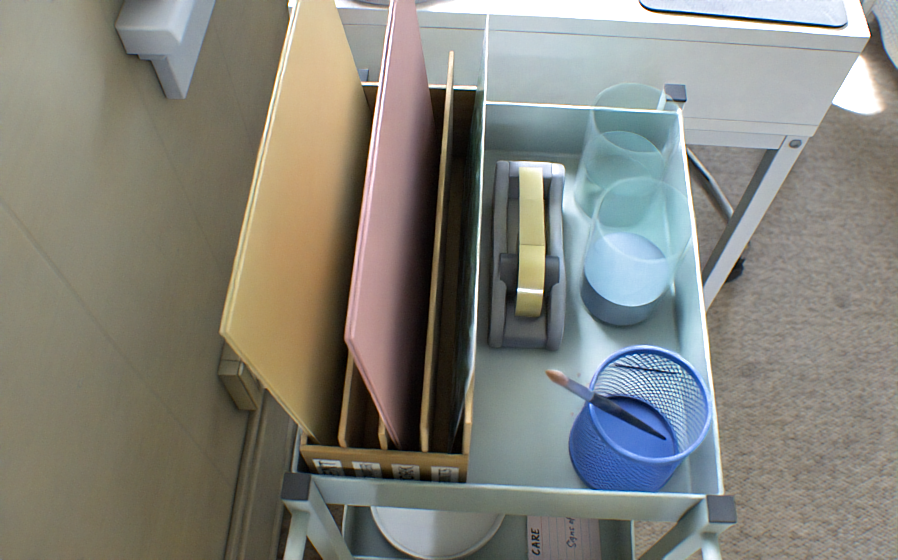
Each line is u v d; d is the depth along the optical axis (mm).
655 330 661
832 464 1293
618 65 750
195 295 854
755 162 1605
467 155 692
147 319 725
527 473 601
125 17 626
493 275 630
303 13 515
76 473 596
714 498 513
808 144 1630
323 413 541
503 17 709
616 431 615
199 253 861
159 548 775
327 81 566
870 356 1390
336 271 580
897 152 1622
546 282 626
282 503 1240
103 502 645
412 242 575
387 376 479
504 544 845
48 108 530
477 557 838
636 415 621
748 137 826
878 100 1694
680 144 682
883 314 1432
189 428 853
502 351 652
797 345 1401
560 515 582
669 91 688
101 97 608
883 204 1556
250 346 419
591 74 762
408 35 555
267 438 1125
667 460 506
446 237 686
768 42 712
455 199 722
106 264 634
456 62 760
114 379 659
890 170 1598
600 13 707
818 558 1217
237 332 403
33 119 512
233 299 401
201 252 867
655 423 618
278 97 468
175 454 812
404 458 516
